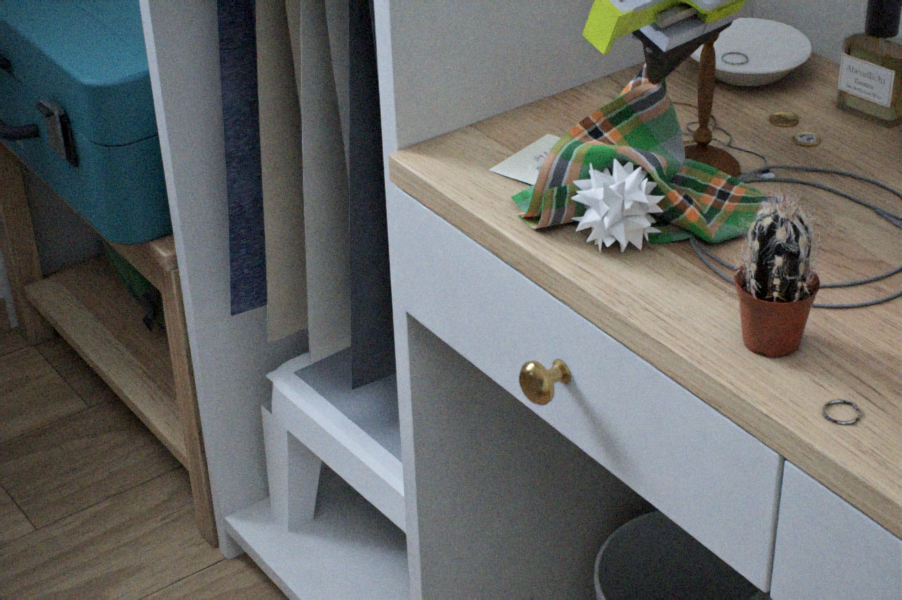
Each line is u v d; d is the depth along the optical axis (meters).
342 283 1.675
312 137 1.570
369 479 1.745
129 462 2.198
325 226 1.629
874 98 1.328
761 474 1.060
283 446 1.894
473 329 1.302
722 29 1.149
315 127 1.566
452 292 1.309
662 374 1.111
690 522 1.147
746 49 1.440
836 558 1.027
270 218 1.679
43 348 2.417
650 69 1.165
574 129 1.198
